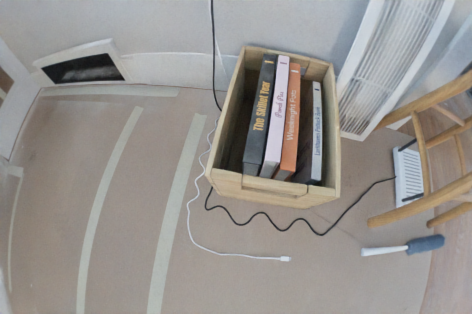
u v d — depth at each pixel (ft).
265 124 0.980
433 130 1.806
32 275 0.984
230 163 1.560
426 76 0.977
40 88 2.076
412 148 1.680
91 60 1.965
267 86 1.074
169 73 1.714
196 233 1.382
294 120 1.012
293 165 0.920
